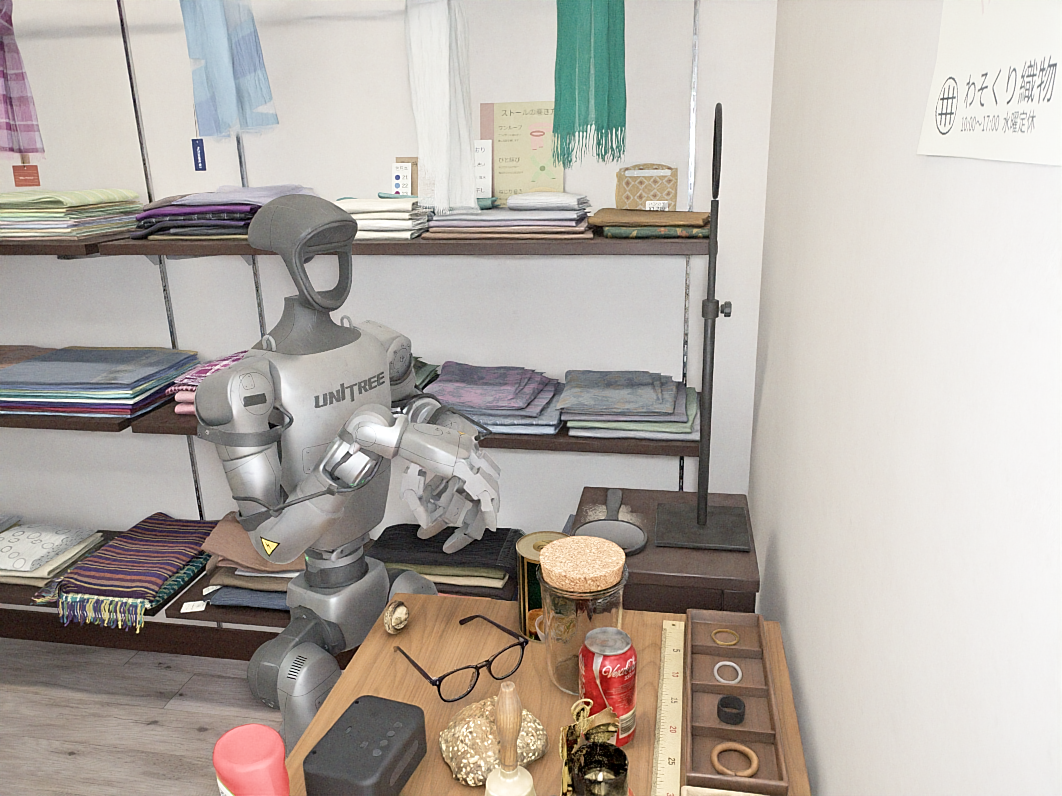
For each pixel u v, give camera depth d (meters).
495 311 1.883
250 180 1.895
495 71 1.726
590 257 1.807
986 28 0.448
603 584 0.919
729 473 1.899
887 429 0.644
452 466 0.969
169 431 1.713
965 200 0.480
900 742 0.580
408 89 1.769
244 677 2.237
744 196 1.711
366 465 0.994
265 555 1.027
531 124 1.737
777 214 1.474
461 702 0.963
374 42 1.752
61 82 1.906
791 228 1.271
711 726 0.886
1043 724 0.359
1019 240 0.401
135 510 2.237
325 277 1.933
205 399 1.000
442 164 1.525
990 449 0.430
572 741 0.810
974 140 0.464
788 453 1.224
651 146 1.715
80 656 2.350
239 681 2.221
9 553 2.015
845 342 0.821
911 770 0.552
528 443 1.574
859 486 0.737
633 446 1.538
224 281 1.983
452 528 2.007
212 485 2.167
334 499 1.004
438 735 0.910
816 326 1.003
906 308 0.600
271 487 1.023
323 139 1.835
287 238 1.024
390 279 1.906
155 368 1.858
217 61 1.537
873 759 0.656
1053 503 0.356
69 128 1.937
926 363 0.547
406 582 1.319
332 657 1.159
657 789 0.822
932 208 0.544
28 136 1.697
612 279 1.813
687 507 1.321
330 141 1.834
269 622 1.816
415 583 1.320
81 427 1.750
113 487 2.227
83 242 1.649
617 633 0.886
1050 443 0.360
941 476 0.508
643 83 1.681
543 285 1.845
